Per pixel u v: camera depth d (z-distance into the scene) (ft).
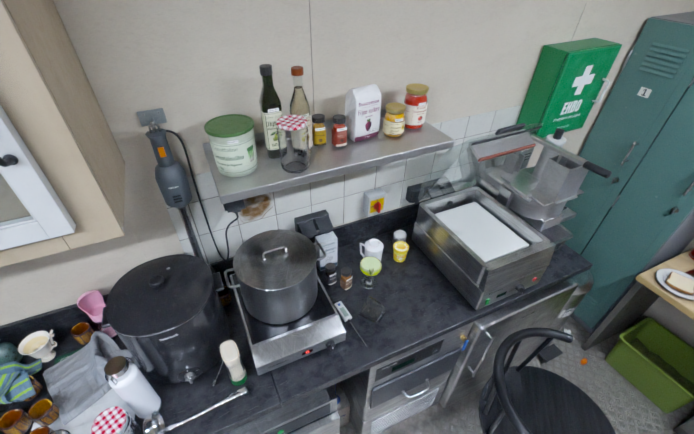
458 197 5.348
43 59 2.032
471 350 5.166
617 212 6.487
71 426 3.553
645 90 5.606
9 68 1.842
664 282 5.727
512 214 4.939
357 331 4.385
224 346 3.581
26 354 3.825
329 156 3.672
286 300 3.813
